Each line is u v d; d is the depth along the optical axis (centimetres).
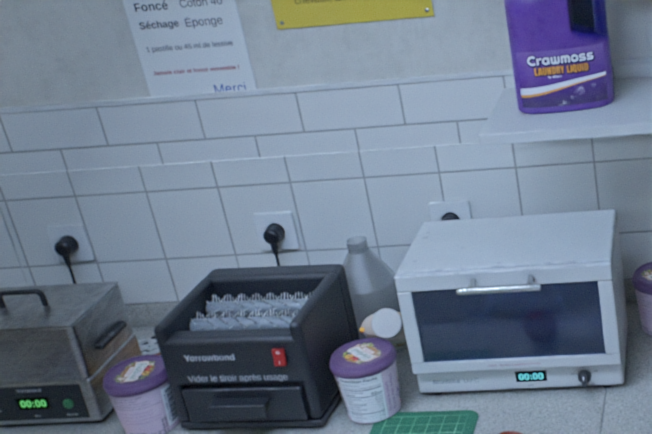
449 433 177.7
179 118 209.3
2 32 206.5
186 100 207.2
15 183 219.6
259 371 180.4
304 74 202.5
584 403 181.6
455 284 177.3
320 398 182.6
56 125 213.2
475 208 209.3
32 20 204.7
